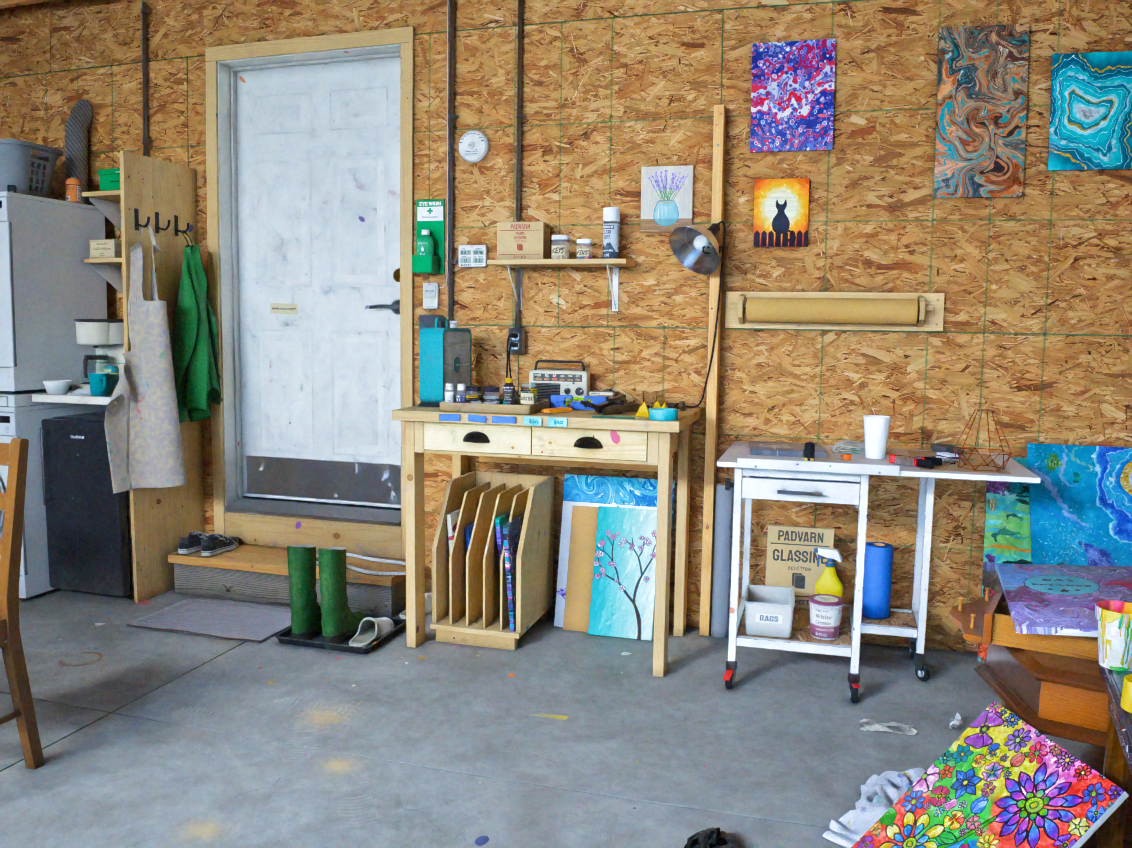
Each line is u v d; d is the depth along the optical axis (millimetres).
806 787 2376
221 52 4005
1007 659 2098
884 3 3257
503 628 3415
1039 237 3190
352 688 3001
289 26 3921
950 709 2877
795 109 3361
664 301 3583
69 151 4179
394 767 2461
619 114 3562
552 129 3642
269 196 4148
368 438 4122
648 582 3545
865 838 1990
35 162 3898
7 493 2306
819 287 3417
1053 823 1673
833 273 3398
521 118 3659
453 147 3764
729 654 3041
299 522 4119
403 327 3883
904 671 3207
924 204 3286
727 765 2499
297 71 4055
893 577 3440
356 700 2904
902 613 3318
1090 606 1998
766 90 3383
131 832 2099
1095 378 3182
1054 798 1711
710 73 3452
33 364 3830
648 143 3542
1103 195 3119
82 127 4196
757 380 3513
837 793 2344
